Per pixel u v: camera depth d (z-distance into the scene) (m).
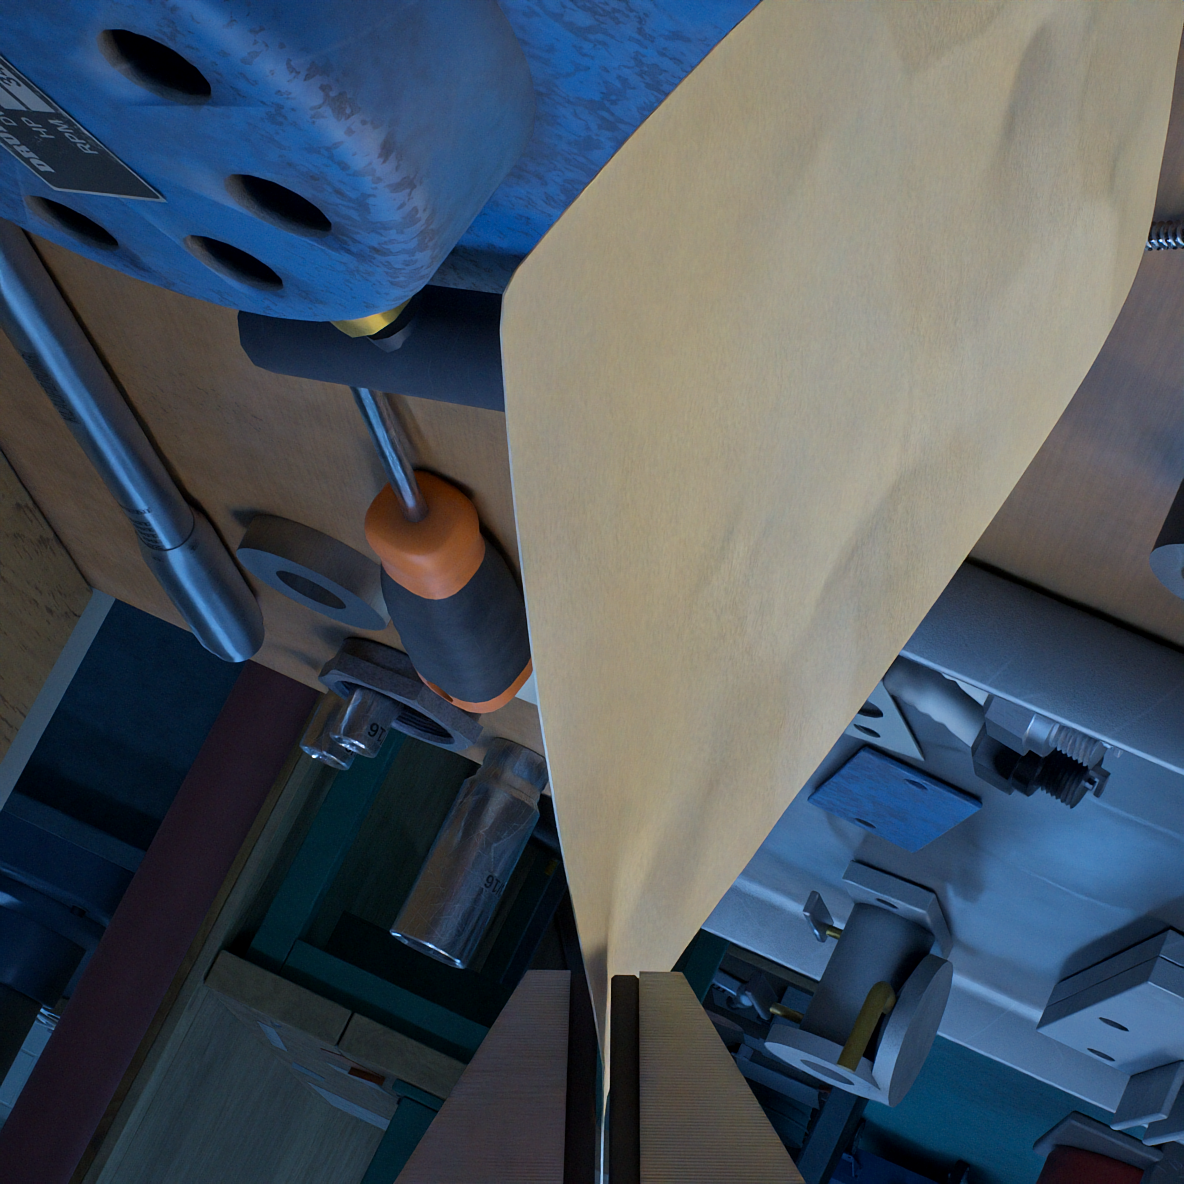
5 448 0.874
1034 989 0.913
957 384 0.235
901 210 0.213
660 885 0.212
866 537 0.228
